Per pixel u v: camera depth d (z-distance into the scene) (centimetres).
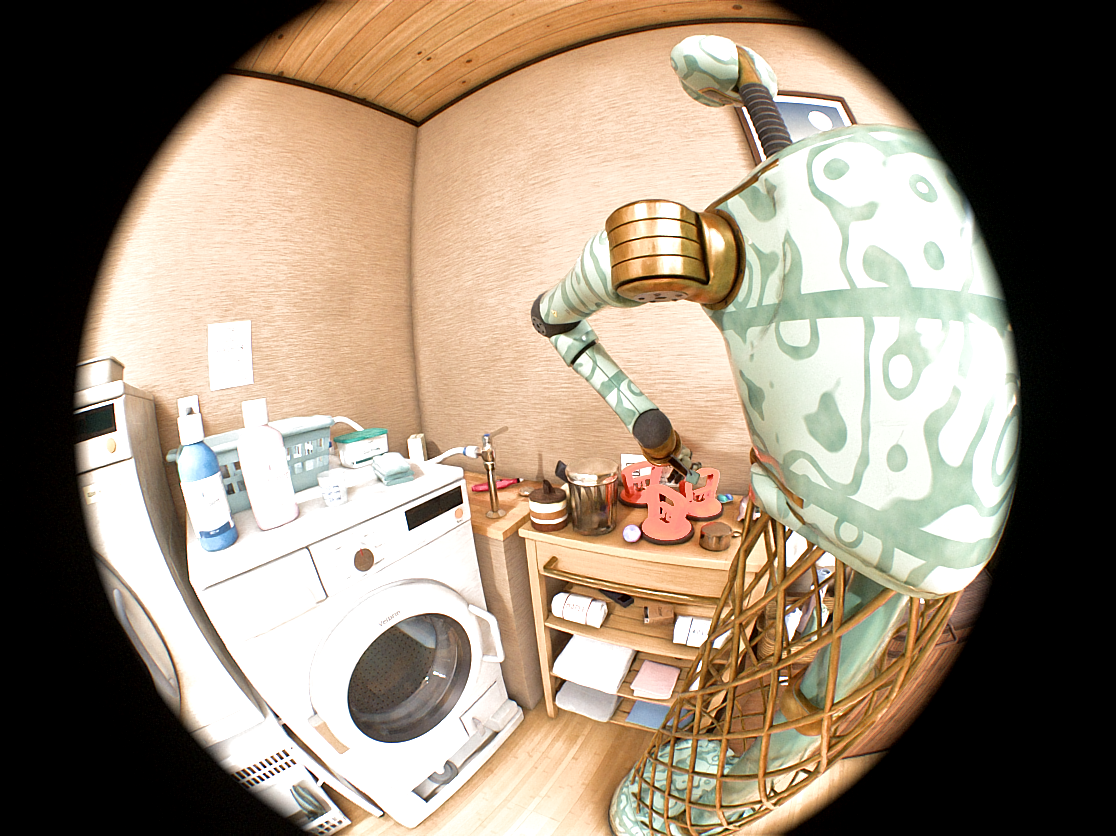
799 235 14.4
